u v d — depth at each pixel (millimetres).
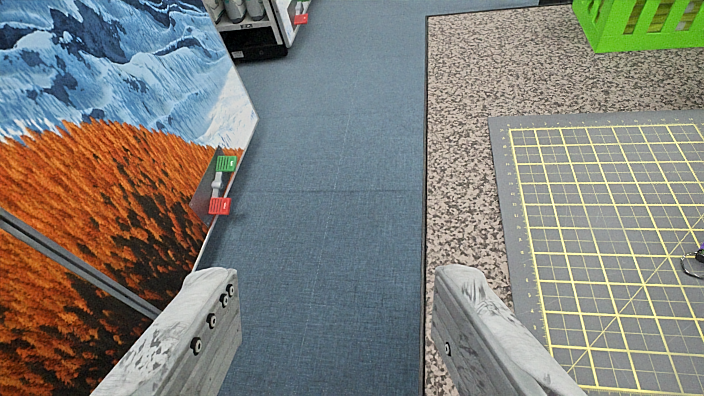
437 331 108
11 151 720
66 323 831
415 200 1451
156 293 1111
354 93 1954
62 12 821
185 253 1245
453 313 92
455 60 499
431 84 475
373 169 1591
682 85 401
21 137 739
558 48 479
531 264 300
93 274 902
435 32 552
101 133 924
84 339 875
